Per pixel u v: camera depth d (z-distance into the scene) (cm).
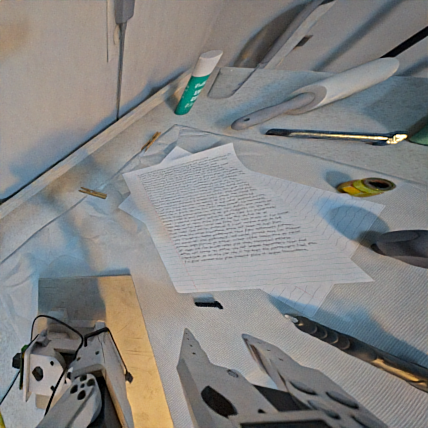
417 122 20.0
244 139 26.2
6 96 26.8
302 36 32.4
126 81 39.8
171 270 20.7
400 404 11.9
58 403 8.7
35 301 24.4
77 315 21.0
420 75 28.3
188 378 7.2
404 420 11.6
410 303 13.9
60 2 21.8
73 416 7.7
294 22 29.8
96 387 9.0
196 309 18.1
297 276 16.8
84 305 21.3
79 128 42.9
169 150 30.1
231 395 6.2
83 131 44.8
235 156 25.0
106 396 9.2
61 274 25.2
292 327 15.3
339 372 13.4
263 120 24.3
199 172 25.9
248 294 17.4
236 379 6.9
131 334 18.3
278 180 21.7
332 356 13.8
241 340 15.9
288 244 18.2
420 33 23.2
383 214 17.0
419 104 20.8
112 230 26.0
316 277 16.3
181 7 33.0
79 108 37.7
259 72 32.4
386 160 19.2
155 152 30.9
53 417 8.0
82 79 32.5
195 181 25.4
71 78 31.0
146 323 18.9
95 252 25.1
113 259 23.7
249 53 41.1
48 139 39.5
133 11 26.0
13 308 25.0
